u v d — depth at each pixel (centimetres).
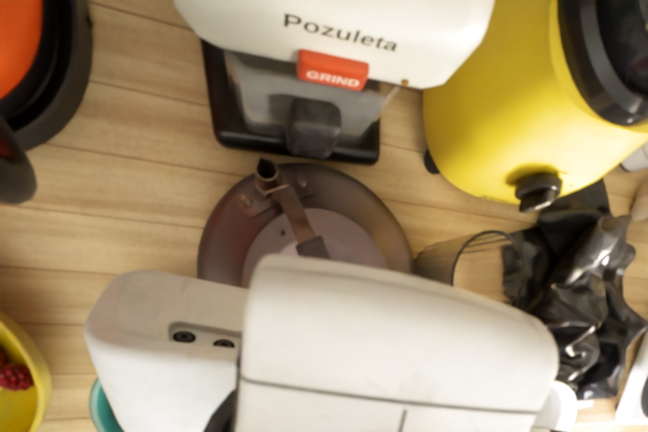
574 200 36.7
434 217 33.5
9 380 25.1
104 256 27.0
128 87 24.0
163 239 27.8
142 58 23.7
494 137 24.7
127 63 23.6
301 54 14.5
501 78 21.9
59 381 29.2
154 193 26.6
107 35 22.9
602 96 20.2
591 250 34.0
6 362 26.0
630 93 19.9
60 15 21.0
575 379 46.2
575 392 46.5
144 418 13.7
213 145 26.6
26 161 19.3
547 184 26.5
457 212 34.0
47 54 20.9
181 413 13.7
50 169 24.4
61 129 23.6
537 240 36.7
